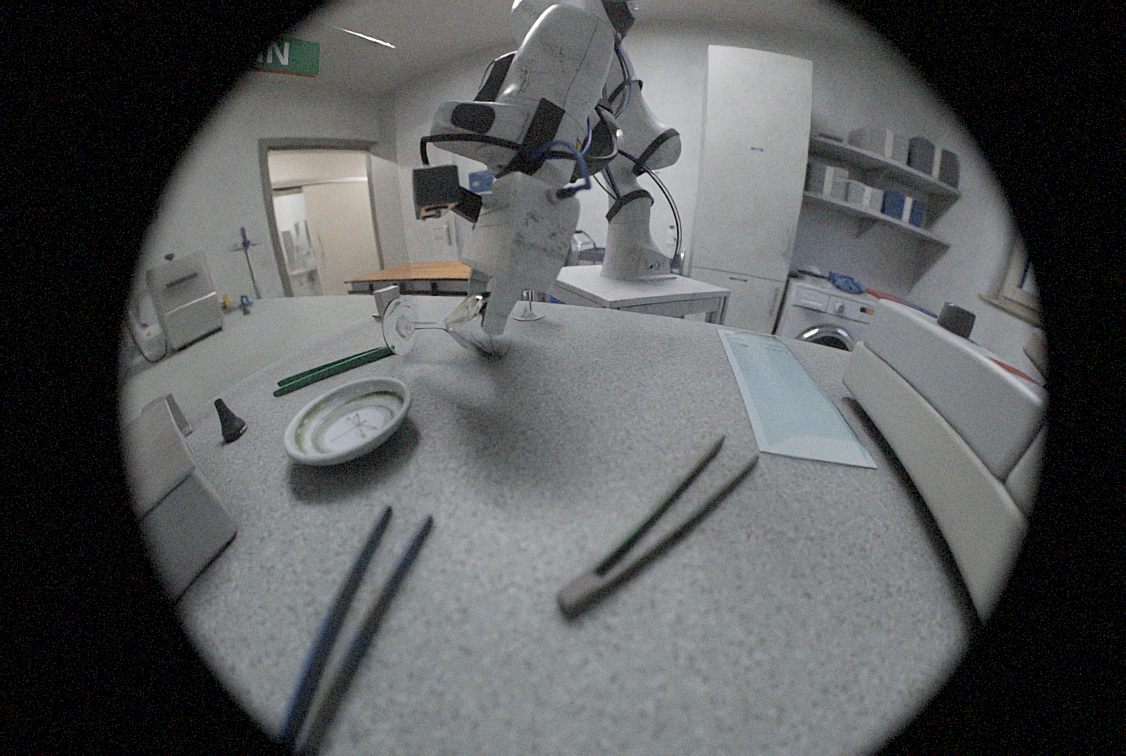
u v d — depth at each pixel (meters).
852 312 1.236
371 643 0.077
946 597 0.069
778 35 0.907
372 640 0.078
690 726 0.060
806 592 0.096
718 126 1.078
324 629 0.070
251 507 0.114
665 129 0.496
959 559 0.071
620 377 0.259
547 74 0.161
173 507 0.061
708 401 0.228
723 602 0.099
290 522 0.114
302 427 0.159
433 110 1.786
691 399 0.230
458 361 0.282
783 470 0.161
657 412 0.214
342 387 0.194
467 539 0.124
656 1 0.900
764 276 1.387
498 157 0.196
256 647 0.057
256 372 0.265
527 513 0.139
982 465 0.073
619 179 0.620
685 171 1.627
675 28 1.093
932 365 0.119
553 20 0.140
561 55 0.153
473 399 0.225
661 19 1.070
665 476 0.161
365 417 0.186
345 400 0.194
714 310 0.702
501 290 0.212
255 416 0.189
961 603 0.062
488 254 0.208
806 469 0.160
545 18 0.142
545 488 0.153
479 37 1.250
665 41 1.167
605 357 0.293
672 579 0.110
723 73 0.917
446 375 0.257
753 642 0.082
